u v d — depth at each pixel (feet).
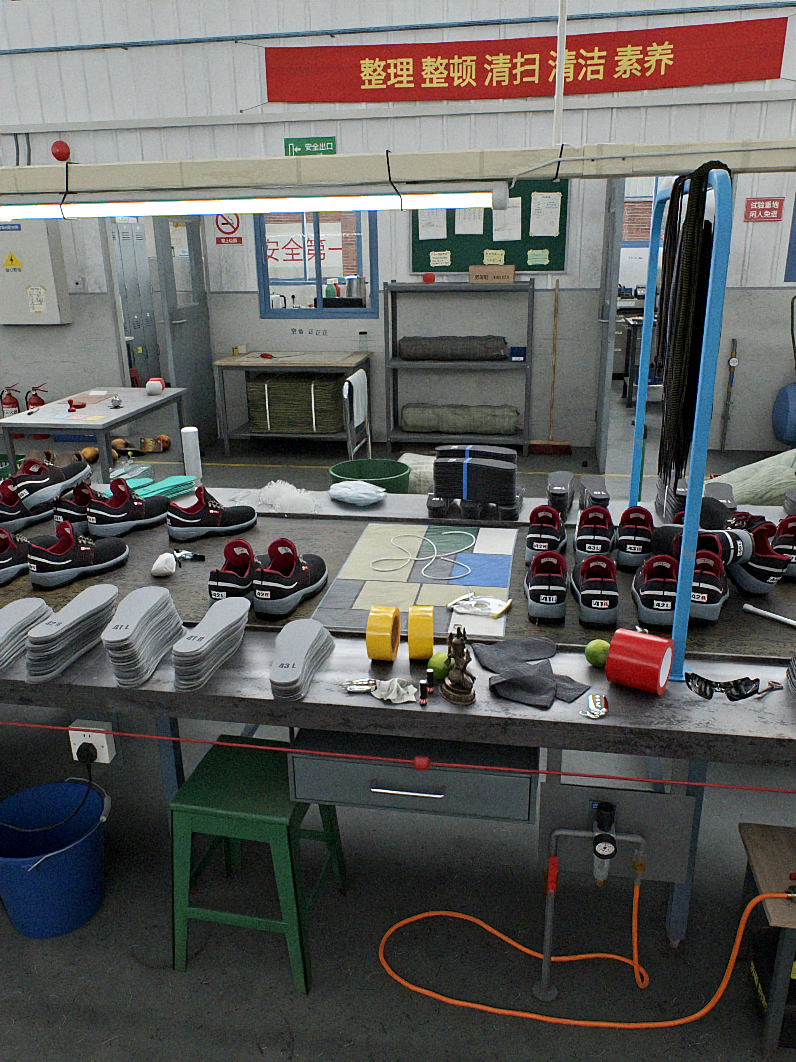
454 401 21.990
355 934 6.617
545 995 6.024
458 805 5.384
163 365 31.927
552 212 20.006
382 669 5.664
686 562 5.221
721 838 7.592
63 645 5.628
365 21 19.412
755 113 18.706
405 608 6.587
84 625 5.842
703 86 18.665
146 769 8.744
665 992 6.060
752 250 19.643
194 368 21.436
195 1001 6.059
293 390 20.617
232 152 20.893
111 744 5.941
